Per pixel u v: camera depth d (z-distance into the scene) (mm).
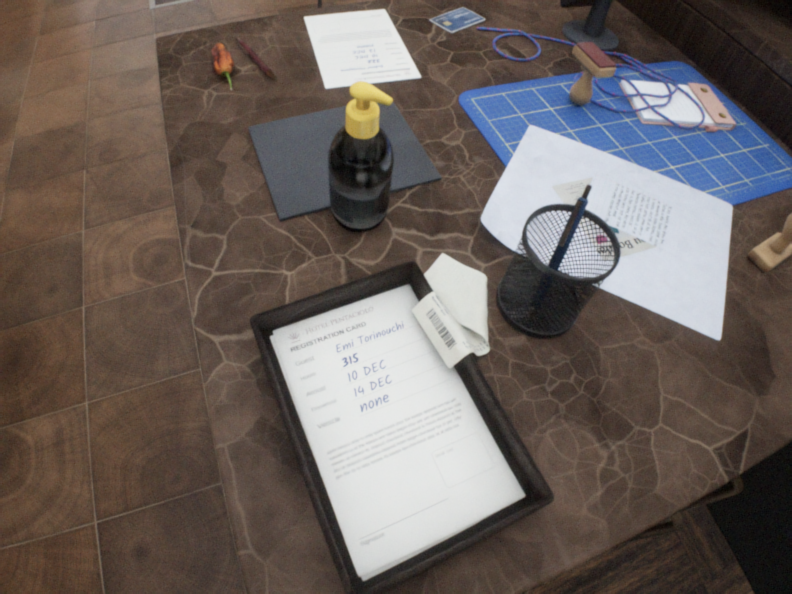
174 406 1199
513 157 571
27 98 1907
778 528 1065
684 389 415
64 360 1252
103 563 987
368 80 649
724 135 627
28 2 2456
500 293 461
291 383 398
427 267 478
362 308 441
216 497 1085
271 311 409
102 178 1638
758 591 984
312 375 403
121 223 1525
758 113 663
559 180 552
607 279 478
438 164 562
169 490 1086
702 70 728
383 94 367
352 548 332
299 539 339
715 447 386
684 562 1033
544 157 573
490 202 521
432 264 481
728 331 451
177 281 1409
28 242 1470
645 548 1052
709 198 551
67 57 2087
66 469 1094
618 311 459
